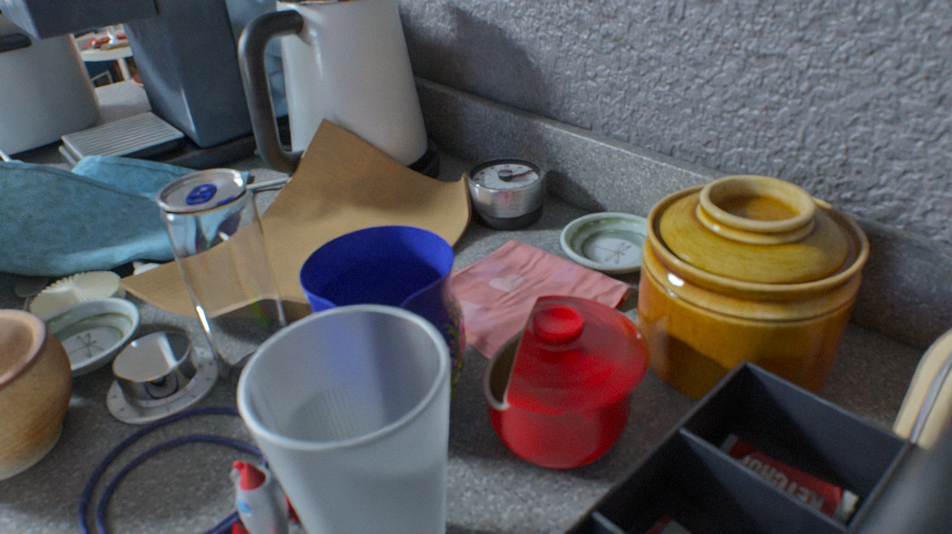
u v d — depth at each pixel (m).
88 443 0.449
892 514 0.072
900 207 0.463
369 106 0.671
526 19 0.658
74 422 0.467
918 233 0.461
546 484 0.397
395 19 0.670
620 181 0.626
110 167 0.745
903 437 0.361
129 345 0.487
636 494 0.350
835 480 0.384
